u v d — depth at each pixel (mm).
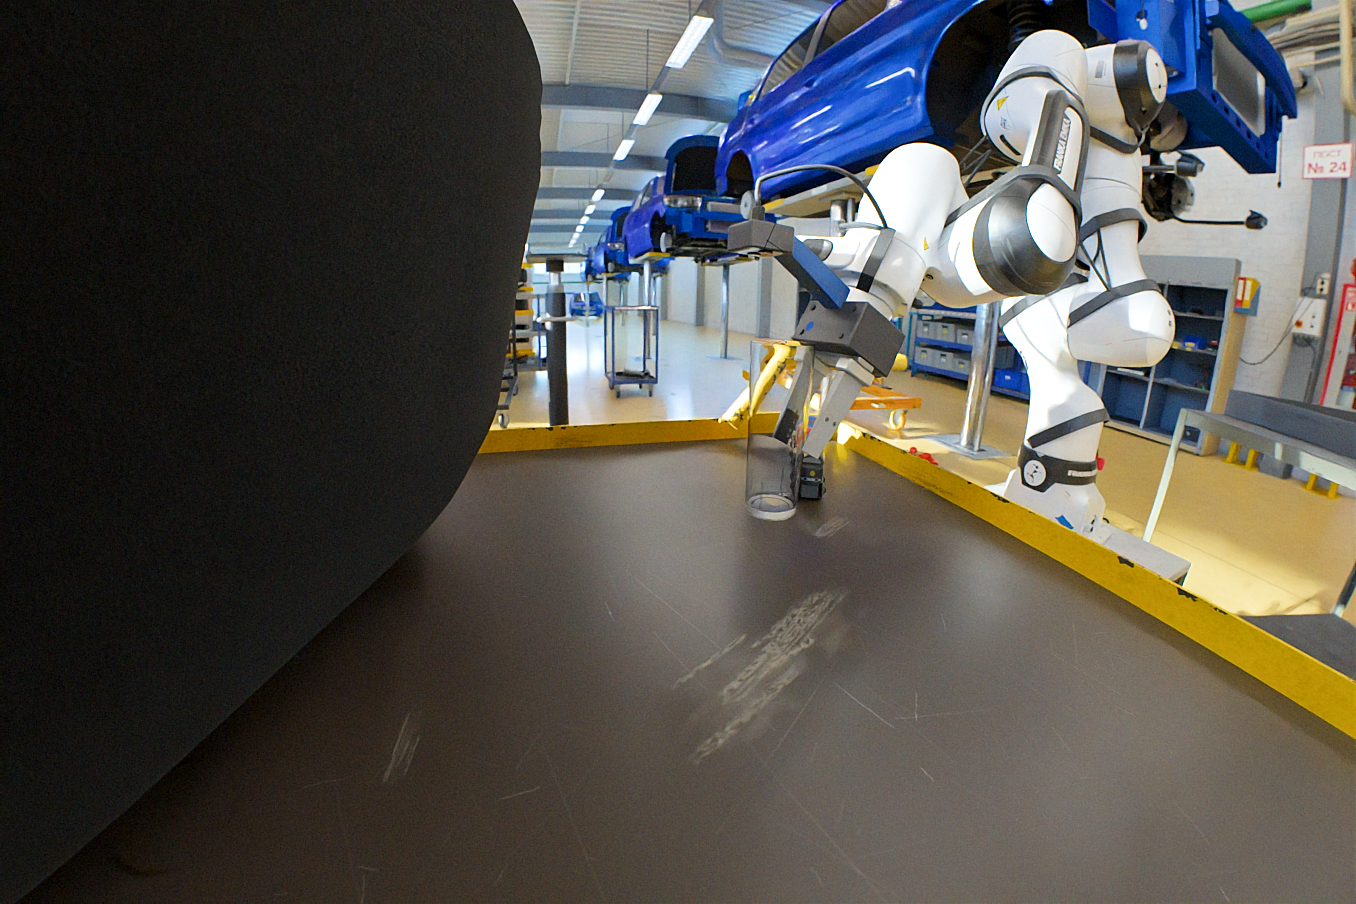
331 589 182
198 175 77
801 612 307
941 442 3454
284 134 96
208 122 74
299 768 167
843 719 217
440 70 148
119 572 78
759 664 259
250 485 118
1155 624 253
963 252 384
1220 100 891
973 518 440
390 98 130
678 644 277
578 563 365
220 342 98
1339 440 461
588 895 135
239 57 74
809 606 313
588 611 307
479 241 232
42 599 59
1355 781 102
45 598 60
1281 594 1244
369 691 220
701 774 189
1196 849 111
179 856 111
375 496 190
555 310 1777
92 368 66
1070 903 110
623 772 190
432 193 174
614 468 575
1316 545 1558
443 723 208
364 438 174
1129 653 232
